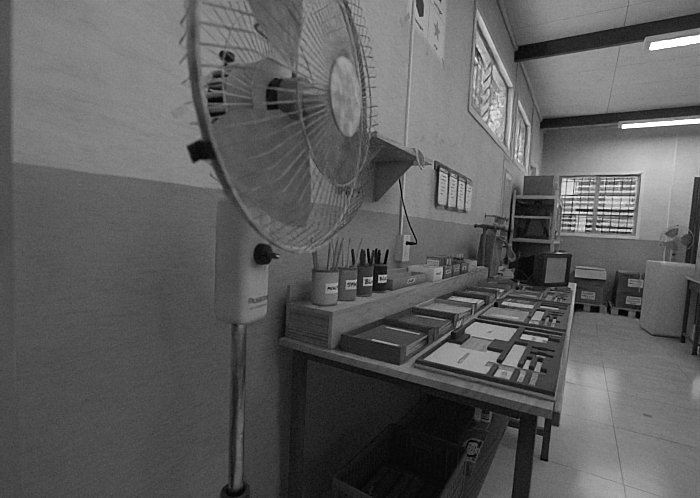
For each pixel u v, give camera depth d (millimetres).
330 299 1017
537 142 5816
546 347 1006
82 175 619
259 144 468
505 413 750
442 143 2102
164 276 760
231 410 595
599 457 1812
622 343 3911
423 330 1071
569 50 3442
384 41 1450
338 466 1419
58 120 584
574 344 3793
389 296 1231
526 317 1390
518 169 4430
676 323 4181
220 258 561
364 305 1092
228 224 553
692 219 5507
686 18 2995
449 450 1294
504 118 3758
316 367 1243
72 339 626
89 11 607
